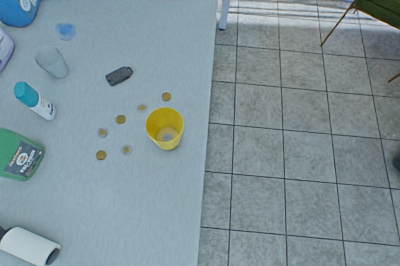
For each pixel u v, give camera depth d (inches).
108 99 25.17
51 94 25.27
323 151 59.02
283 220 53.30
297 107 63.11
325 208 54.31
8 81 25.73
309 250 51.24
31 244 18.70
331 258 50.76
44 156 22.95
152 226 20.95
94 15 29.08
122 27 28.51
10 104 24.79
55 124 24.11
